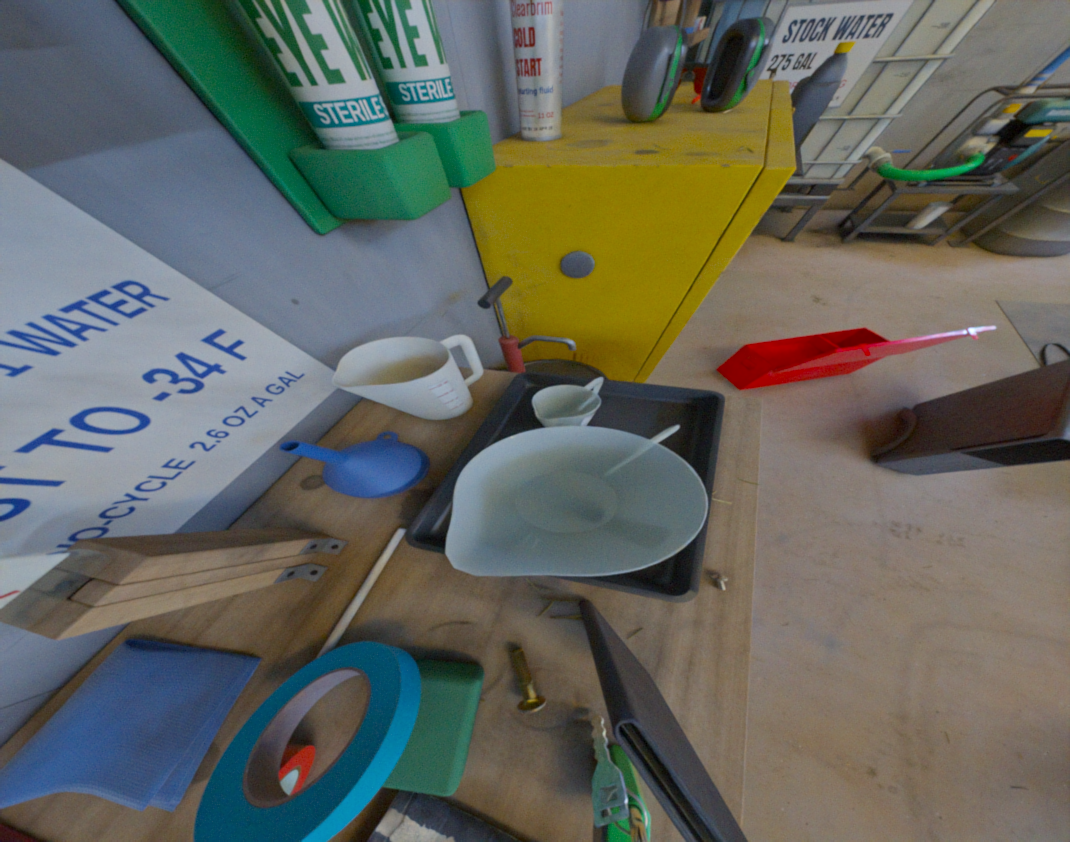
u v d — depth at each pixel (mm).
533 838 198
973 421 1016
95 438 216
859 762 750
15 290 167
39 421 191
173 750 226
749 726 796
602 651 173
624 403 408
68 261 178
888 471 1195
